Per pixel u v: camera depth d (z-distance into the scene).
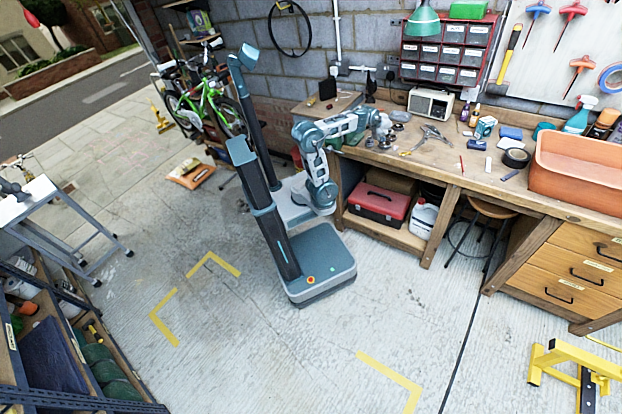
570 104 1.060
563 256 1.043
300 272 1.594
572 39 0.911
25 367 1.121
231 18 1.910
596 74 0.935
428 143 1.290
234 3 1.791
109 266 2.242
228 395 1.419
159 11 2.318
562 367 1.229
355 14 1.393
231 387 1.448
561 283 1.143
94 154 3.987
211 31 2.019
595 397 1.077
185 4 2.029
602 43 0.863
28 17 0.710
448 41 1.117
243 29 1.926
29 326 1.333
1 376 0.779
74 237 2.612
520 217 1.539
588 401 1.073
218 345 1.632
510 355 1.321
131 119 4.761
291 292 1.554
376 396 1.314
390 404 1.277
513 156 1.127
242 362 1.540
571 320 1.282
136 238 2.437
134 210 2.747
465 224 1.965
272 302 1.791
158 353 1.641
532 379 1.192
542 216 0.998
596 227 0.855
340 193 1.788
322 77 1.851
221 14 1.934
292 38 1.747
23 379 0.792
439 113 1.366
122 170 3.419
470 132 1.287
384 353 1.458
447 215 1.317
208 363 1.560
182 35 2.387
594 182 0.784
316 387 1.391
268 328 1.669
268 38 1.861
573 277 1.079
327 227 1.847
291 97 2.178
